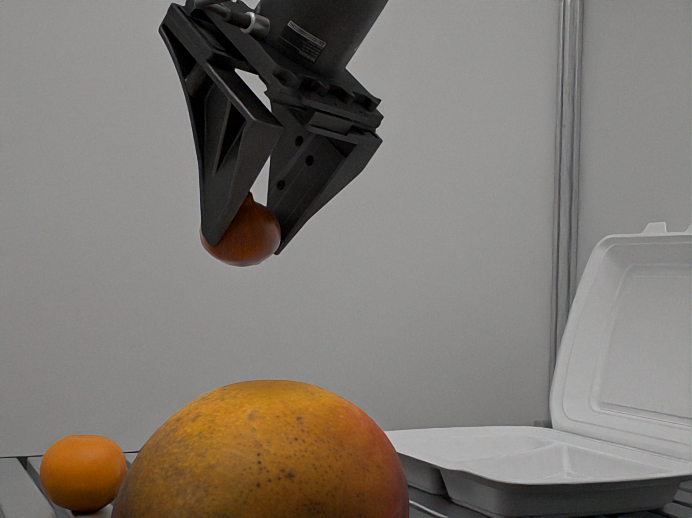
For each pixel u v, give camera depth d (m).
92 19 0.976
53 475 0.722
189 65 0.564
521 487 0.719
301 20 0.531
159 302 1.001
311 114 0.535
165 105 1.004
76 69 0.970
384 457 0.495
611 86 1.126
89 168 0.975
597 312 1.001
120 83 0.987
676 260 0.940
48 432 0.960
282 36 0.535
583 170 1.166
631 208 1.089
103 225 0.980
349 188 1.081
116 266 0.985
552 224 1.182
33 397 0.955
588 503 0.754
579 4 1.173
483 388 1.145
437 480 0.823
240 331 1.034
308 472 0.461
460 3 1.134
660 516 0.779
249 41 0.534
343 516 0.462
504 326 1.156
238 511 0.443
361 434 0.493
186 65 0.562
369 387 1.090
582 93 1.172
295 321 1.057
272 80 0.520
